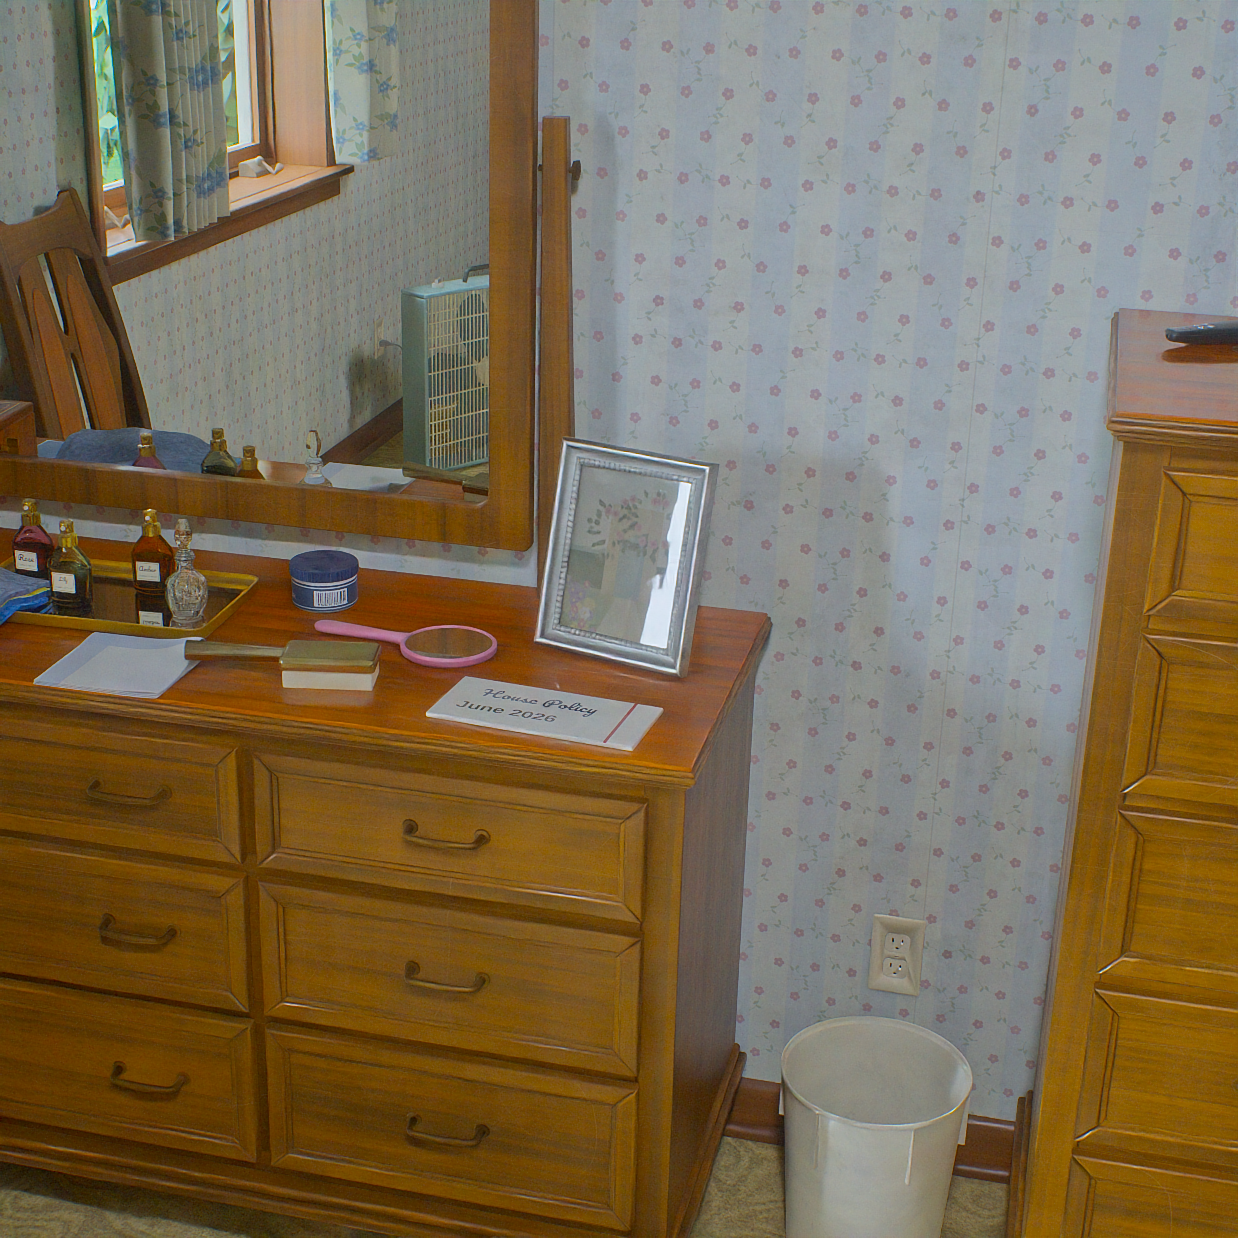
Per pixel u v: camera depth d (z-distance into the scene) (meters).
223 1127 2.377
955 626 2.434
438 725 2.115
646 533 2.265
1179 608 1.858
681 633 2.239
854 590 2.450
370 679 2.191
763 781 2.574
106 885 2.290
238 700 2.163
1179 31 2.132
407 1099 2.294
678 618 2.247
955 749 2.492
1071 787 2.389
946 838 2.539
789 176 2.289
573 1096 2.228
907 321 2.315
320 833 2.192
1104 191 2.209
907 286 2.300
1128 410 1.800
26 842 2.302
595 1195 2.277
